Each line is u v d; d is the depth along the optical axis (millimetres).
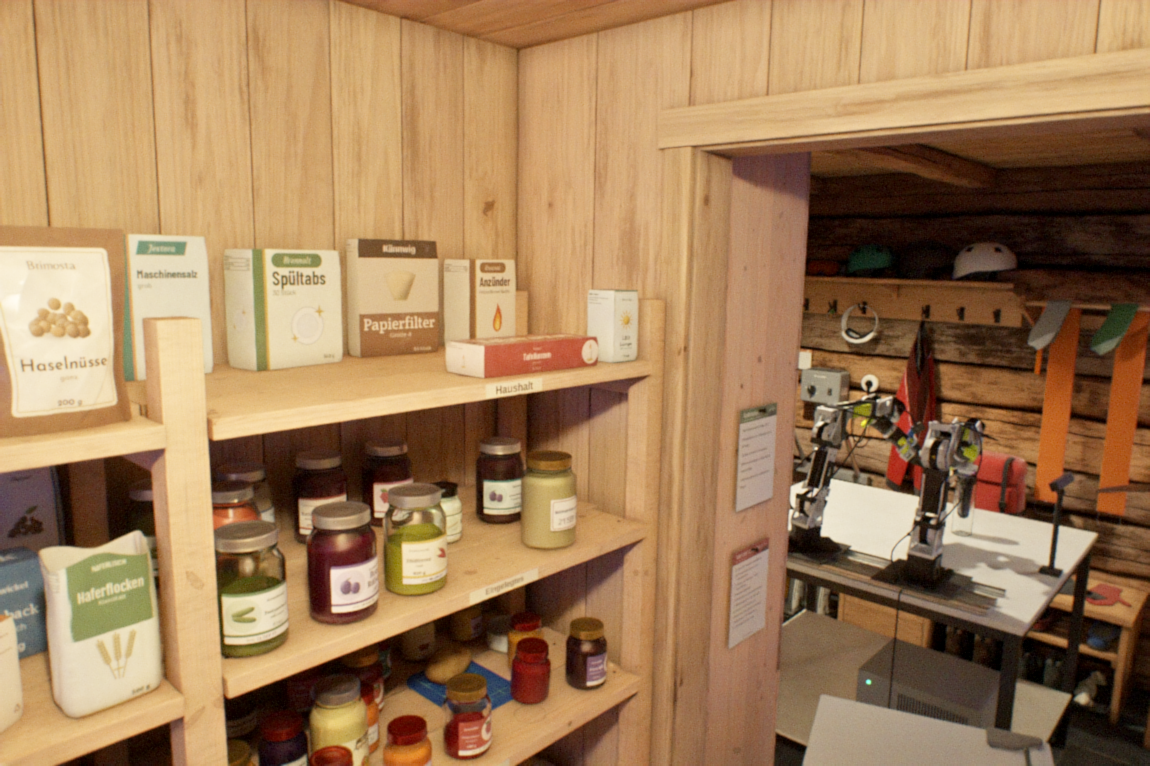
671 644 1415
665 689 1434
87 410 737
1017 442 3686
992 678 2740
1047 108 941
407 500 1038
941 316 3828
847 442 3993
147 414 872
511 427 1573
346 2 1263
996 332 3694
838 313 4178
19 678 755
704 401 1387
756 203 1567
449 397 1013
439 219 1452
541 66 1504
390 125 1354
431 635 1446
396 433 1438
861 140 1145
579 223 1481
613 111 1400
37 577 871
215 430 798
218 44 1131
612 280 1441
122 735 765
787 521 1831
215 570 824
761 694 1837
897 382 4036
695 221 1309
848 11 1104
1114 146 2895
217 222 1161
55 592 738
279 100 1207
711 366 1390
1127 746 3037
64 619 739
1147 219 3257
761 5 1191
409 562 1043
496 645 1481
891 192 3959
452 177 1463
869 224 4050
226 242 1174
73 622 743
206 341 1085
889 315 3998
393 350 1327
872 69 1090
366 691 1173
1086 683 3421
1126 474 3230
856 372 4173
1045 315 3290
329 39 1258
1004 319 3642
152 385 778
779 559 1821
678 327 1334
